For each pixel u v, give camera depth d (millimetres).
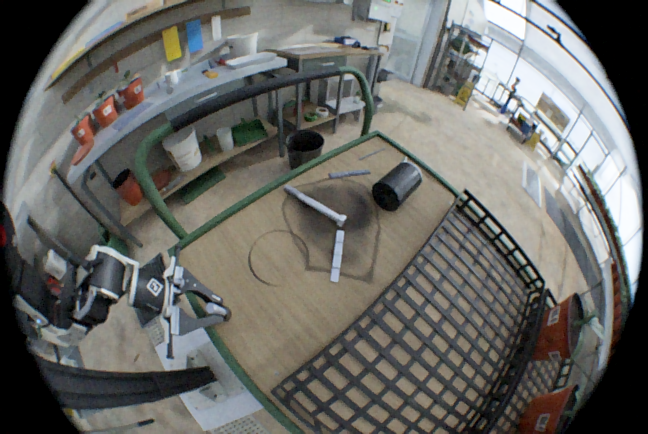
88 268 118
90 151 513
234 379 484
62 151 455
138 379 184
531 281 356
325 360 299
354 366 295
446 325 335
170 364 460
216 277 360
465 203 470
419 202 498
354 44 1372
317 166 534
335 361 296
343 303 357
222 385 464
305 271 385
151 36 537
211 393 434
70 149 520
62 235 679
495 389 233
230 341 300
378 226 450
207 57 977
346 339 321
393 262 406
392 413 238
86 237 952
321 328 330
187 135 1083
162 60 747
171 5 385
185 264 365
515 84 2977
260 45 1168
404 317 342
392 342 318
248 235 415
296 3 977
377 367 294
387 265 402
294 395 259
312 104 1869
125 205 1059
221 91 909
